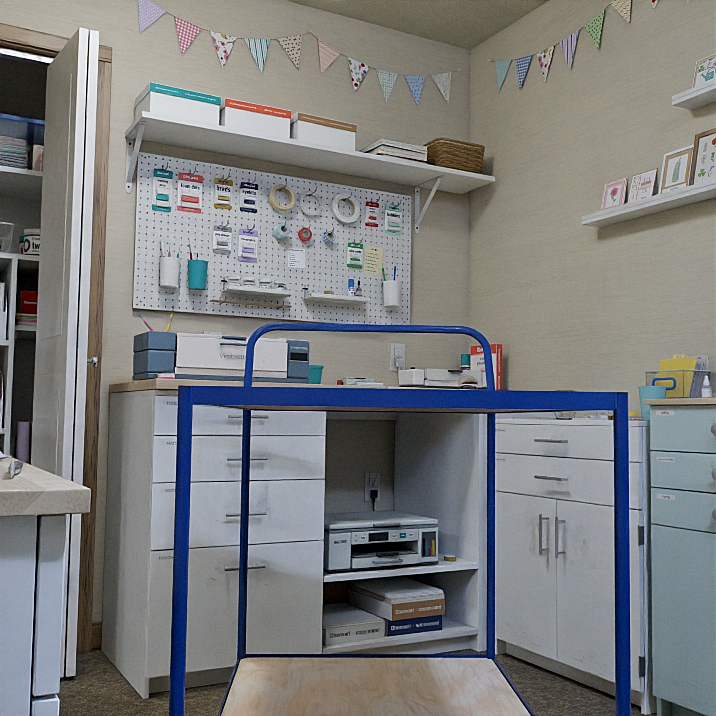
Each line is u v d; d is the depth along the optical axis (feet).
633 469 7.743
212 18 10.474
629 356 9.408
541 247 10.792
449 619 9.980
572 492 8.423
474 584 9.667
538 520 8.846
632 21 9.598
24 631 1.717
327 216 11.013
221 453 8.220
